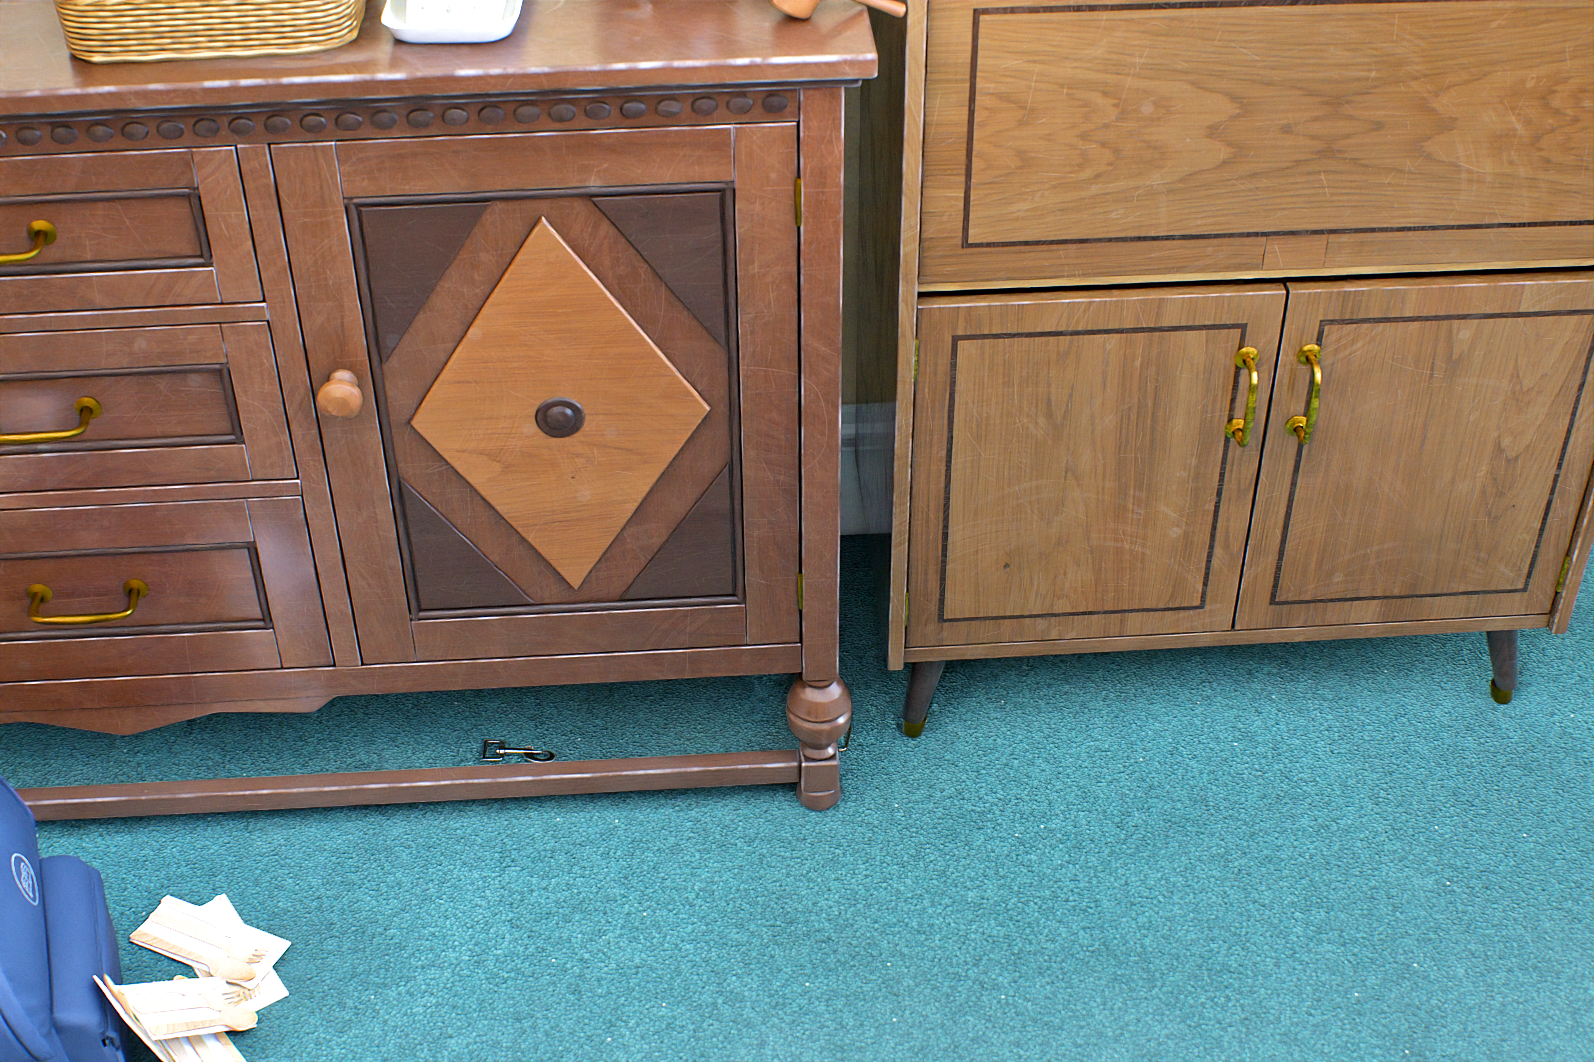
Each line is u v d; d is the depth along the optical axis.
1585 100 1.938
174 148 1.779
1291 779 2.366
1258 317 2.070
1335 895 2.233
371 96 1.731
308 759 2.400
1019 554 2.240
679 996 2.136
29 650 2.117
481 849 2.292
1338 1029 2.096
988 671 2.507
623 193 1.837
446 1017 2.116
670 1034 2.099
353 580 2.088
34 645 2.113
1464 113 1.939
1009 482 2.178
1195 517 2.225
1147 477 2.186
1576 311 2.090
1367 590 2.308
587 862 2.277
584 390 1.965
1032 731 2.428
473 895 2.241
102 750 2.412
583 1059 2.076
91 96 1.712
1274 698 2.468
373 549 2.065
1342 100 1.922
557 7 1.815
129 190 1.801
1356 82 1.911
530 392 1.962
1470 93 1.926
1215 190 1.974
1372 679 2.491
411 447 1.999
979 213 1.972
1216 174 1.963
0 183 1.784
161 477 1.992
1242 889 2.241
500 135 1.792
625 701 2.471
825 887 2.248
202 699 2.173
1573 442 2.198
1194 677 2.497
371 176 1.807
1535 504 2.247
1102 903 2.227
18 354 1.894
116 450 1.970
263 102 1.728
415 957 2.176
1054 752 2.402
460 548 2.076
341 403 1.905
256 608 2.111
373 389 1.948
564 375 1.953
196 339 1.898
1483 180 1.986
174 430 1.968
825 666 2.199
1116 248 2.008
